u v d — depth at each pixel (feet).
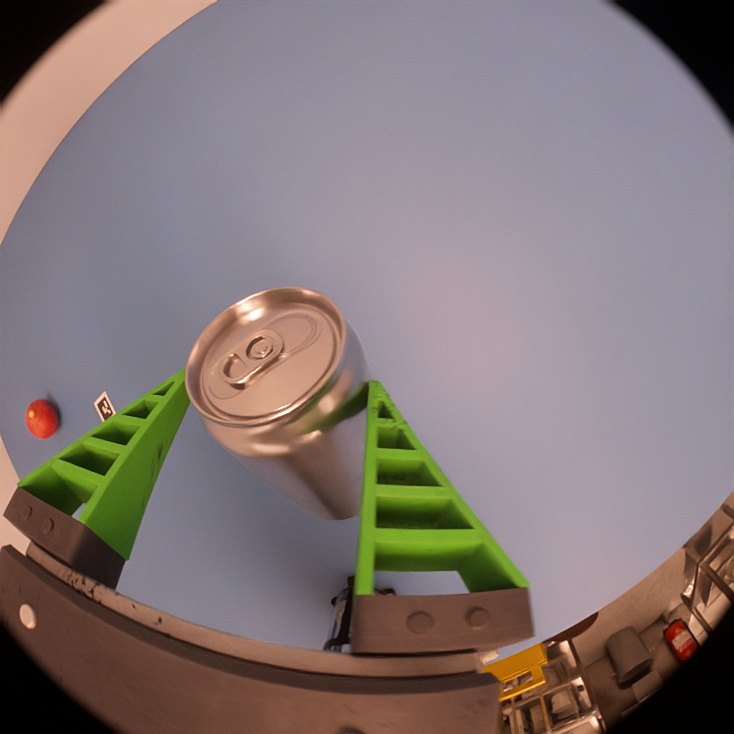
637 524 1.099
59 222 1.254
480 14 0.858
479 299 1.077
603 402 1.062
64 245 1.264
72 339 1.323
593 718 1.725
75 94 0.957
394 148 1.035
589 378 1.059
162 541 1.415
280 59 1.014
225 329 0.412
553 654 3.837
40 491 0.207
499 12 0.838
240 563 1.357
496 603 0.166
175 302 1.212
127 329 1.261
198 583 1.430
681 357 0.981
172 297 1.211
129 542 0.237
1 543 1.143
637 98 0.812
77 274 1.270
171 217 1.167
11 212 1.262
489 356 1.098
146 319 1.240
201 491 1.319
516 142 0.971
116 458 0.259
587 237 0.989
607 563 1.142
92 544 0.184
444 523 0.261
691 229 0.885
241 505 1.300
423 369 1.132
